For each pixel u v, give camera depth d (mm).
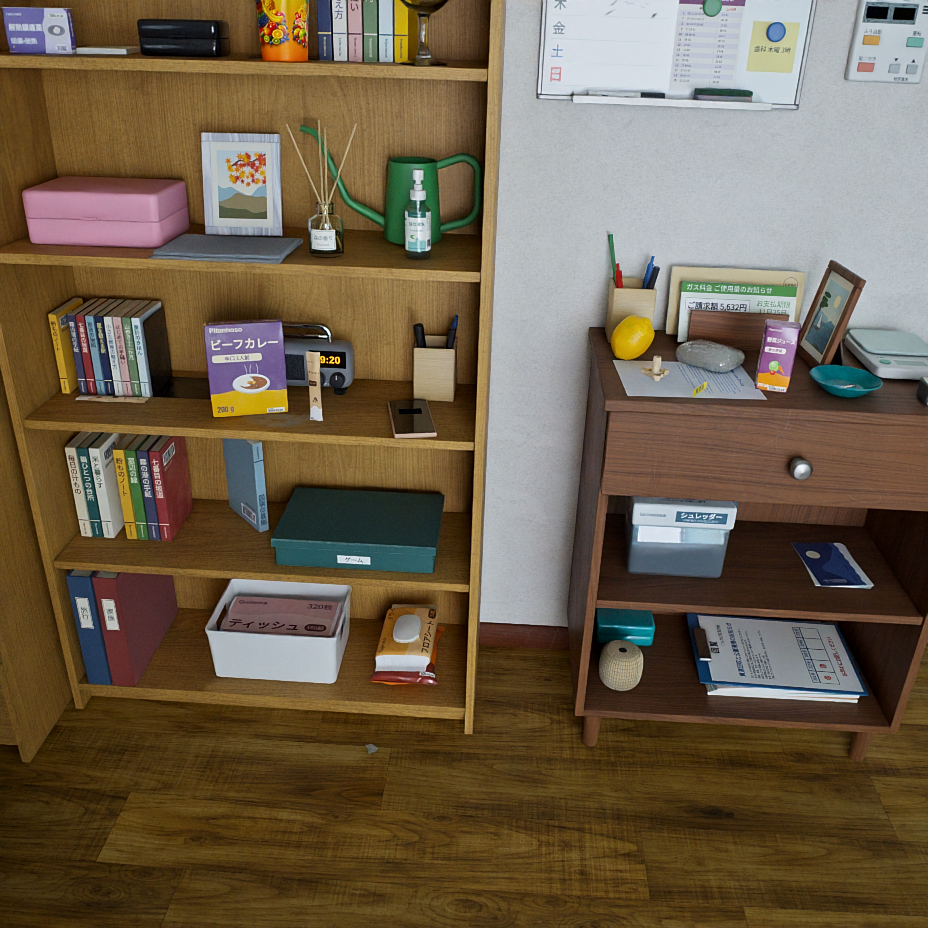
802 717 1667
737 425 1374
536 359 1713
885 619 1550
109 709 1797
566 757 1719
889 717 1656
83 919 1379
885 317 1638
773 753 1742
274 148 1487
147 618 1807
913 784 1678
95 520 1703
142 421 1521
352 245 1488
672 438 1390
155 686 1765
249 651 1754
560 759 1713
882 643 1704
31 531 1629
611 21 1440
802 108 1487
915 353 1508
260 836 1532
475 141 1521
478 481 1511
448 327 1672
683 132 1515
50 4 1458
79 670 1770
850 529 1809
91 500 1683
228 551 1689
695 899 1445
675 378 1445
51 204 1405
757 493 1425
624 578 1627
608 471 1422
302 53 1266
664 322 1666
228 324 1475
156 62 1247
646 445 1398
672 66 1465
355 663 1847
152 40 1307
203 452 1820
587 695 1706
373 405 1612
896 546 1666
